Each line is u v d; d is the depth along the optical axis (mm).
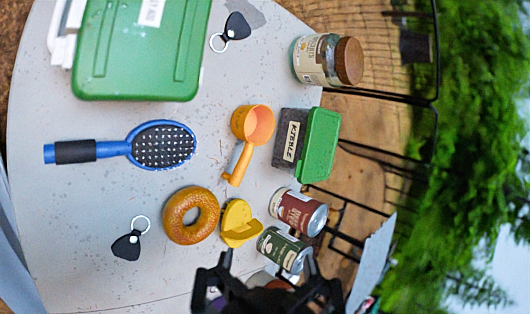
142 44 175
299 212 446
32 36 142
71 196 230
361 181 3115
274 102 436
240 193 436
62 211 222
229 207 397
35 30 142
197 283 185
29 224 186
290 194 487
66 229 229
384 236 1117
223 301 456
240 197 439
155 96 200
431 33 3564
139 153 270
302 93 487
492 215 4320
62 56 135
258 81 396
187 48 204
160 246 343
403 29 3286
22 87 154
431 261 8636
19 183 172
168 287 371
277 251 467
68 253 232
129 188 288
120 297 303
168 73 202
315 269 224
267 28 375
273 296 179
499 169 3705
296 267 456
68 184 225
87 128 230
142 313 340
